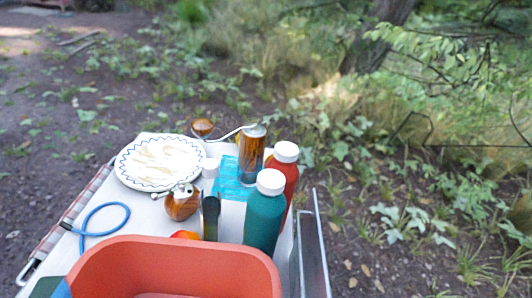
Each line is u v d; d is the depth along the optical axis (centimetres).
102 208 62.7
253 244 48.8
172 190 59.0
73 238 56.0
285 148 49.2
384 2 236.3
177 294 48.9
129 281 45.9
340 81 178.9
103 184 68.5
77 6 461.8
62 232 60.2
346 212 176.6
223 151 85.1
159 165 75.1
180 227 61.2
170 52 357.7
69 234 56.6
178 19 505.3
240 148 66.5
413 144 251.3
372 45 248.2
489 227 178.5
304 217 47.4
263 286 42.2
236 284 46.7
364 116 235.4
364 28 256.6
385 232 151.9
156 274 46.0
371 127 238.0
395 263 150.6
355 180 202.7
